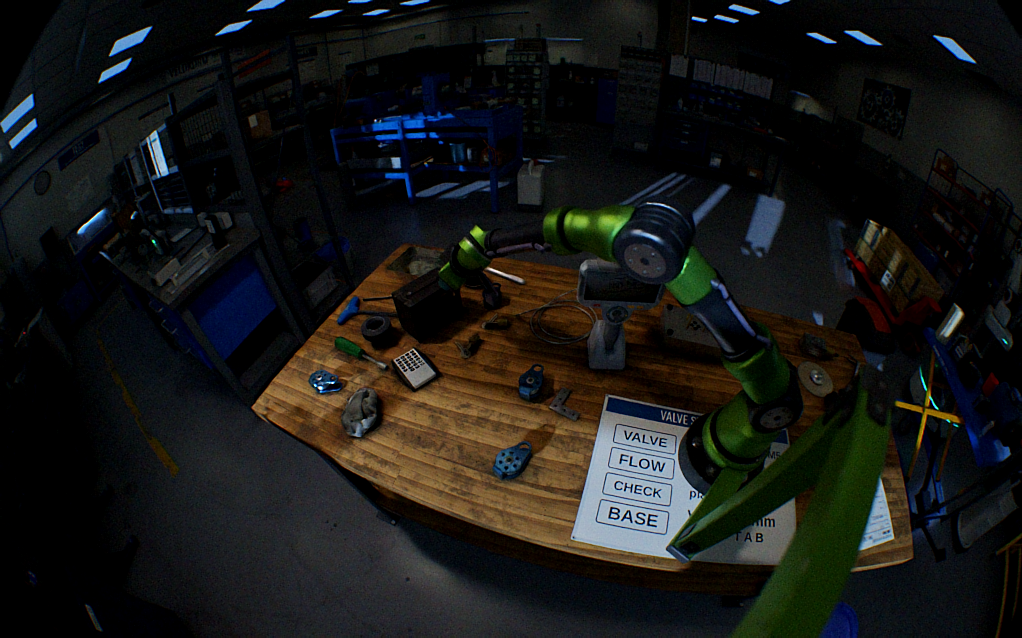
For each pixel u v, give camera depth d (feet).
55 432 1.902
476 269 2.107
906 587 2.055
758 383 1.271
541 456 1.993
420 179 13.440
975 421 1.798
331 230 6.143
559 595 3.390
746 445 1.475
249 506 3.818
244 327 4.717
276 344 5.612
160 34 4.778
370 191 12.779
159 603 1.902
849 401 0.500
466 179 13.170
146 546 2.552
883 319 4.622
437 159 11.065
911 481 3.504
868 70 10.515
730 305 1.141
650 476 1.862
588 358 2.546
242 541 3.362
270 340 5.686
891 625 1.690
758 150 21.813
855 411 0.450
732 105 12.625
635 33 18.364
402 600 3.237
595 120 23.663
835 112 15.720
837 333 2.729
